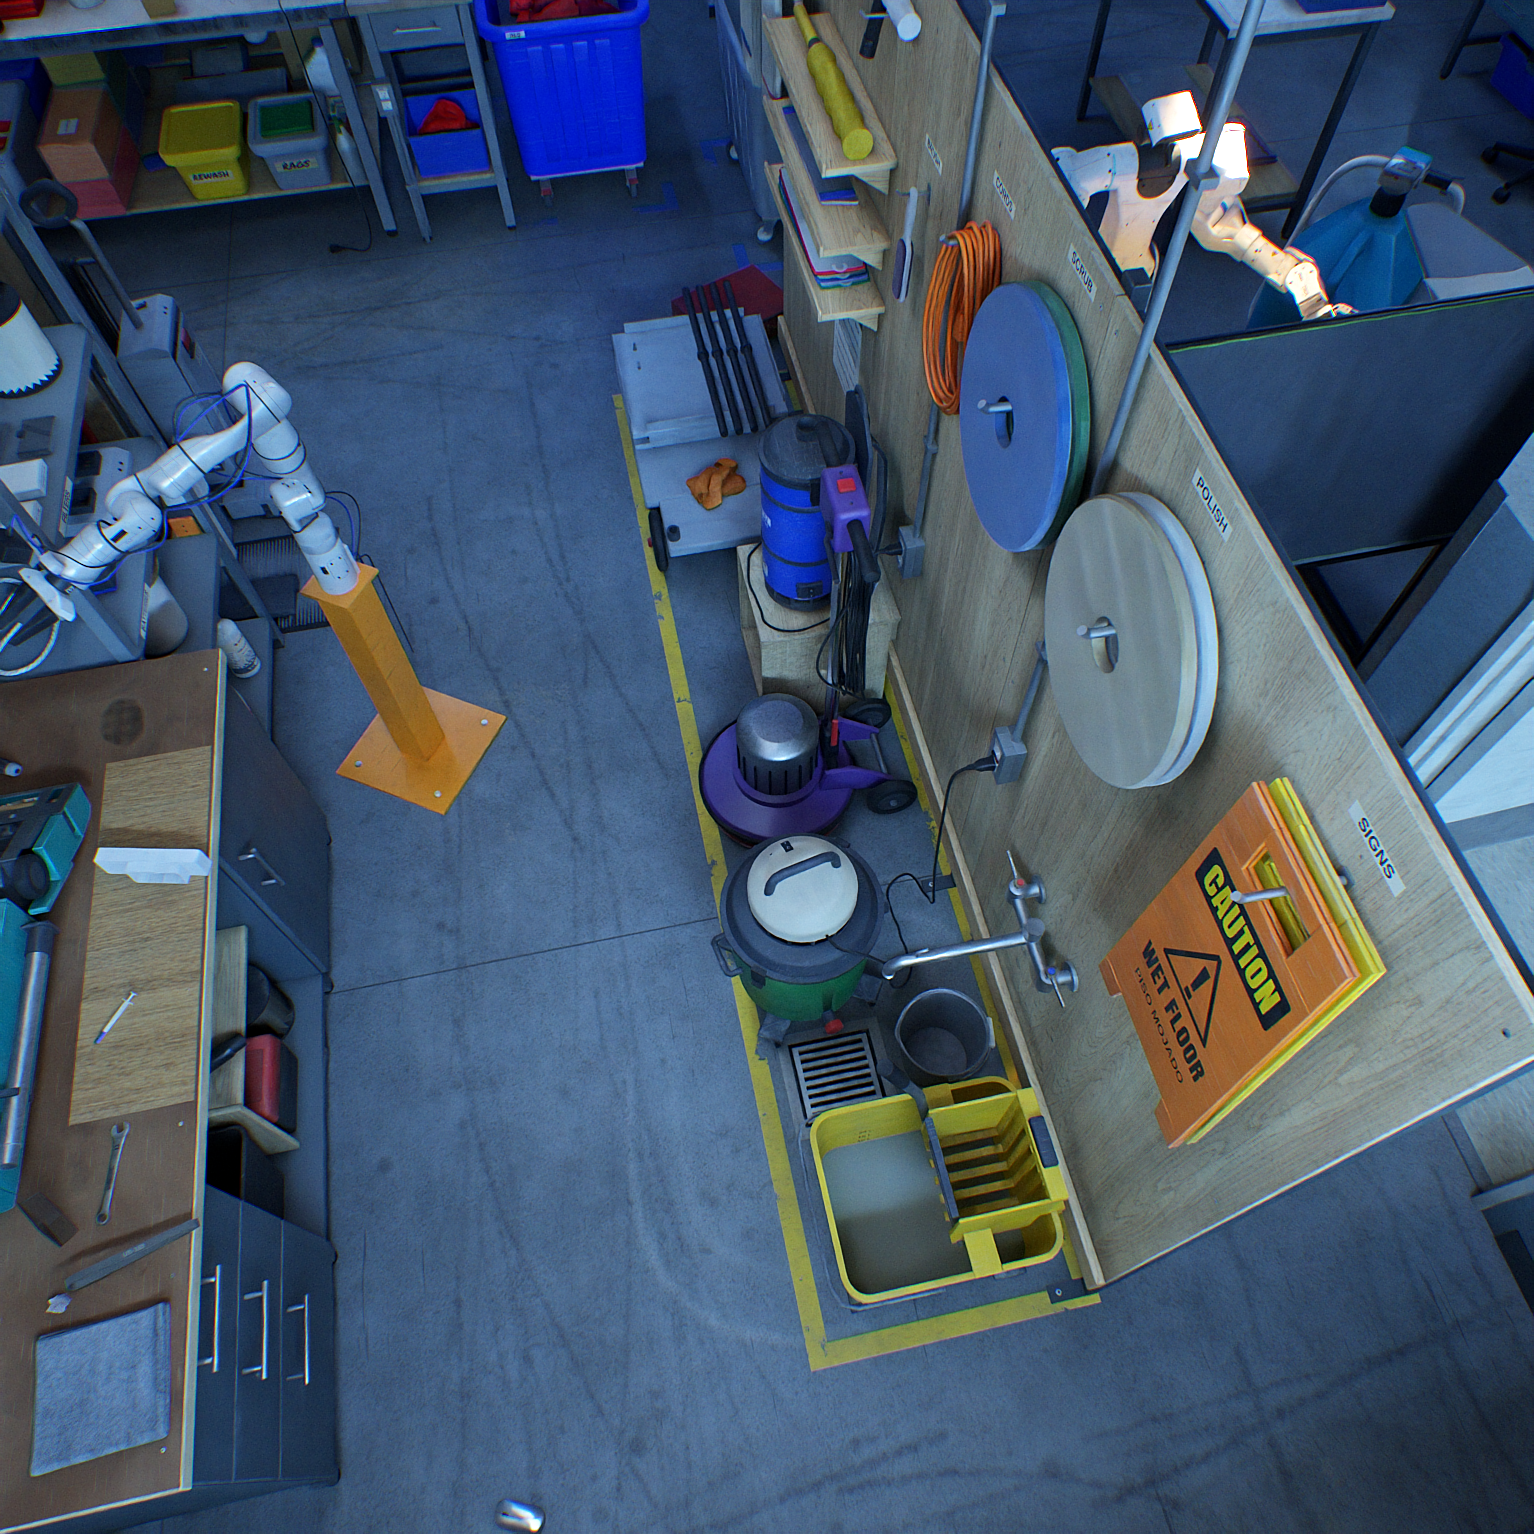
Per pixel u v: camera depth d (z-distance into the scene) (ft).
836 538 7.815
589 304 14.833
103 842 7.549
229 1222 6.971
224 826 8.046
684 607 12.247
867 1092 9.613
